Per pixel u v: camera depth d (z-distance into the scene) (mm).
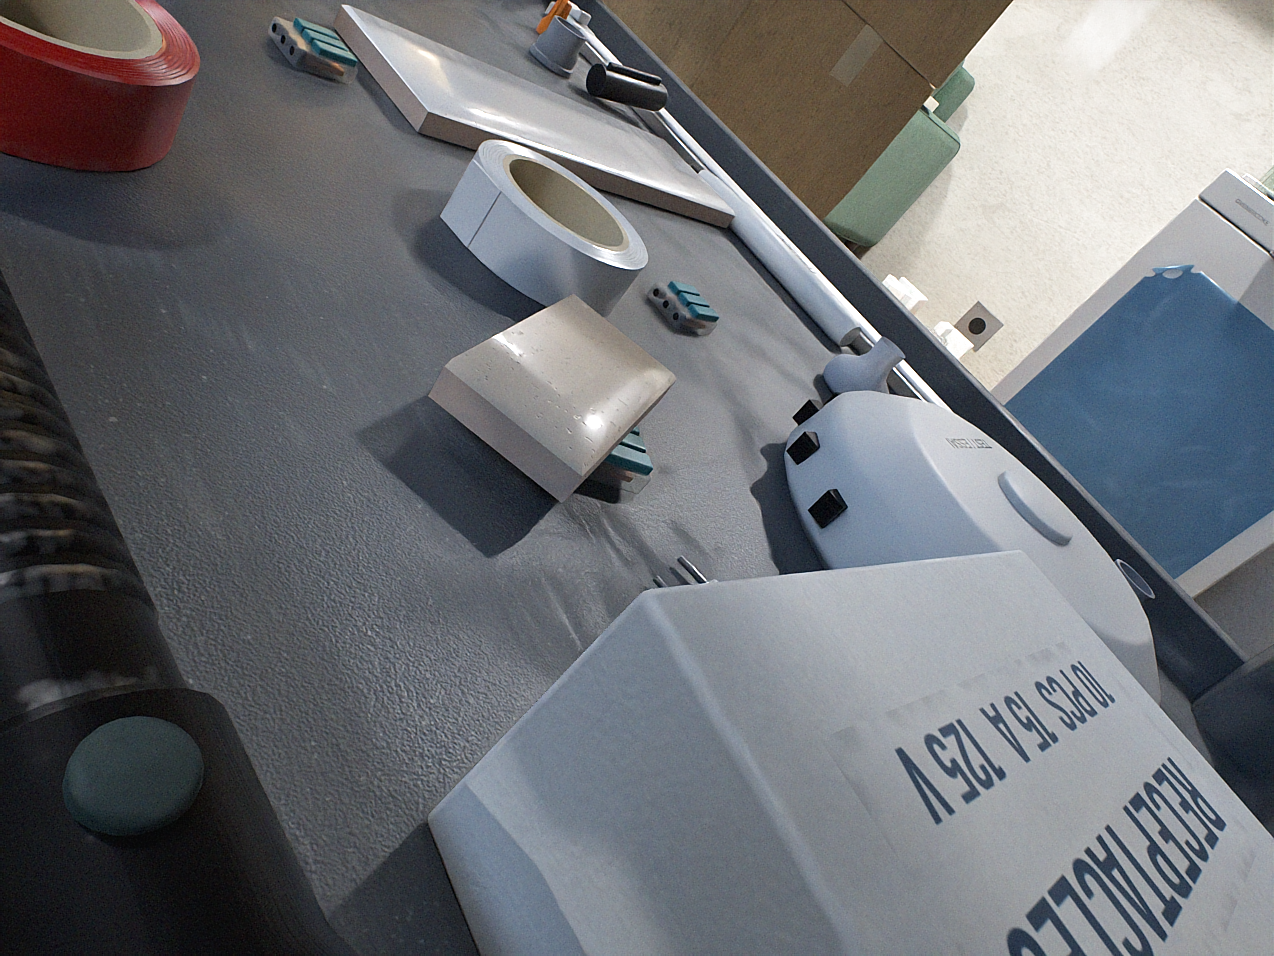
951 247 2939
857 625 102
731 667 81
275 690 105
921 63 1008
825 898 68
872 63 968
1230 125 2428
